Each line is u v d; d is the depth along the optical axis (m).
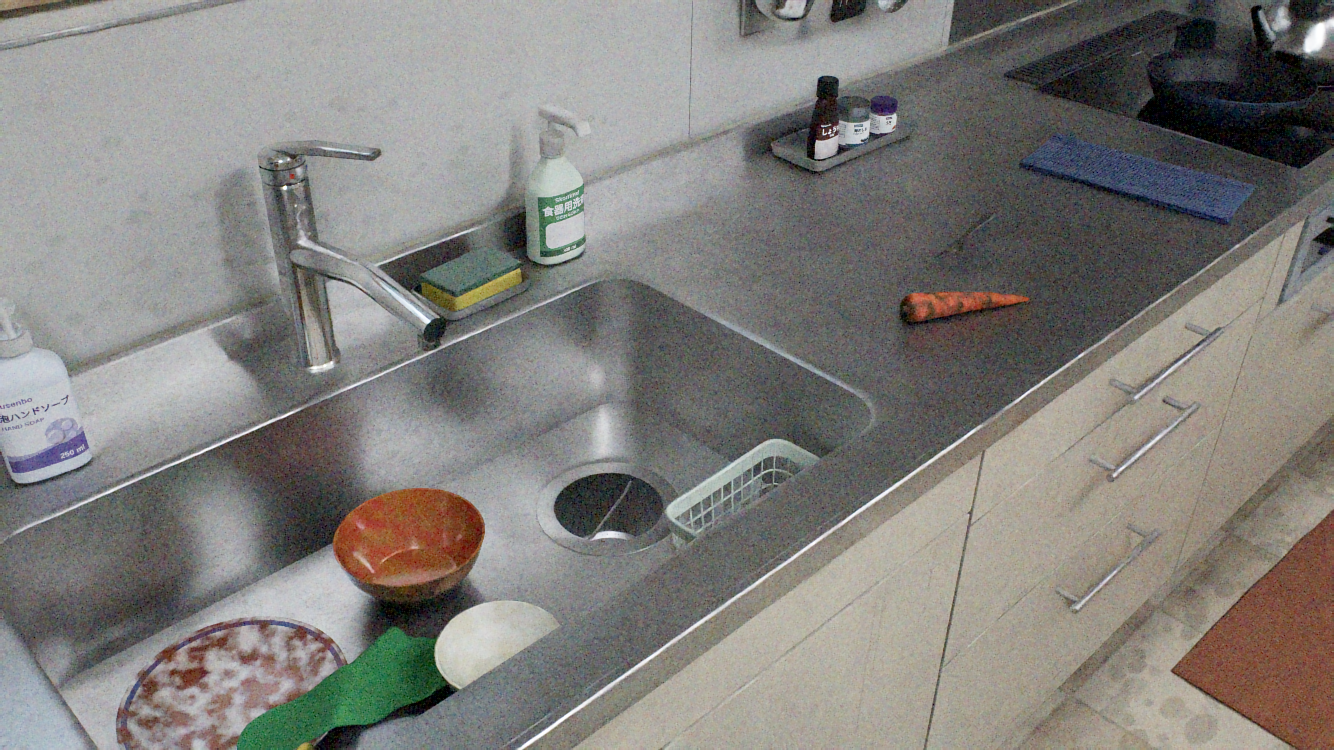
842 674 1.280
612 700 0.936
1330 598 2.234
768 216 1.623
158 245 1.216
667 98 1.647
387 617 1.249
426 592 1.205
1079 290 1.464
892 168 1.763
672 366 1.491
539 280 1.465
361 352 1.323
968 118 1.934
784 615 1.128
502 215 1.500
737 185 1.705
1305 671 2.082
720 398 1.445
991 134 1.879
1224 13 2.438
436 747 0.877
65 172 1.122
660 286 1.457
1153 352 1.564
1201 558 2.328
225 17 1.169
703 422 1.487
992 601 1.519
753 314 1.404
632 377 1.552
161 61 1.142
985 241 1.570
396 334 1.356
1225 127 1.906
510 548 1.341
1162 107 1.977
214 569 1.241
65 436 1.120
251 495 1.237
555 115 1.402
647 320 1.494
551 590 1.286
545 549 1.341
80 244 1.159
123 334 1.228
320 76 1.266
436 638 1.225
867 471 1.158
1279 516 2.438
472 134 1.438
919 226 1.604
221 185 1.237
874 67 1.957
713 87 1.704
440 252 1.448
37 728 0.886
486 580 1.297
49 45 1.067
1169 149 1.839
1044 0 2.248
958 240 1.554
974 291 1.458
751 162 1.774
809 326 1.384
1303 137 1.877
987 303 1.408
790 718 1.233
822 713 1.285
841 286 1.464
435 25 1.339
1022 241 1.572
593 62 1.526
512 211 1.510
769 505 1.113
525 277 1.448
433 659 1.192
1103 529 1.726
